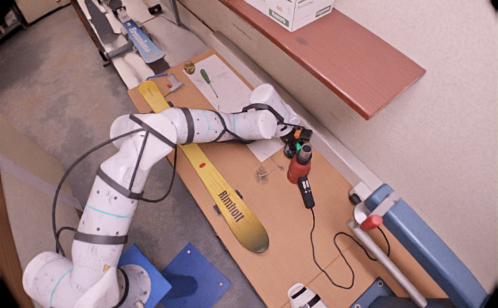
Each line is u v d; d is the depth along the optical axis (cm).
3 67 275.8
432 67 54.1
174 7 156.8
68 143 215.3
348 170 97.1
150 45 145.2
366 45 59.2
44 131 222.5
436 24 47.9
